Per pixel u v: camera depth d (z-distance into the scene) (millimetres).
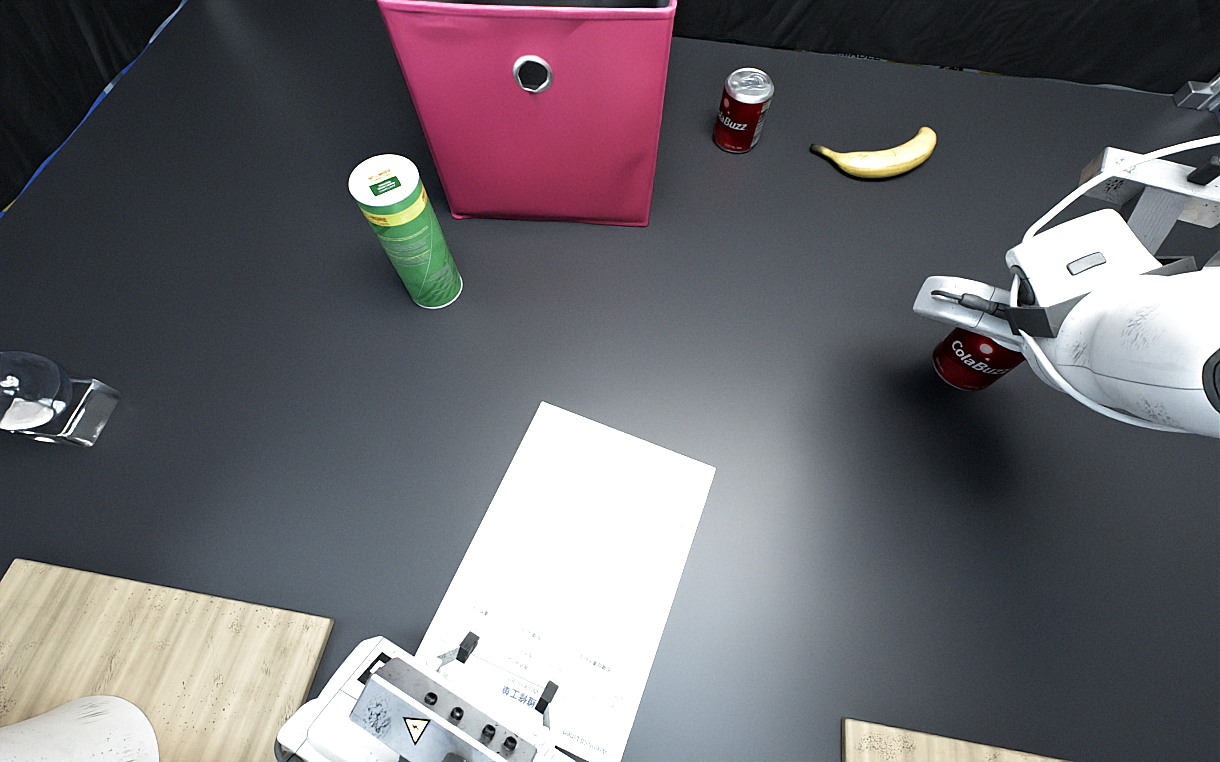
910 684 490
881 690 488
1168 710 484
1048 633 510
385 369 621
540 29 479
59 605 499
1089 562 539
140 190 733
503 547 537
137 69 840
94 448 576
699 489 565
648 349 637
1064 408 611
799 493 565
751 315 659
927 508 560
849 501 562
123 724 443
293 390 608
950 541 546
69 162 754
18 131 719
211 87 825
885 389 618
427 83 532
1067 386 352
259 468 569
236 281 671
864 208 737
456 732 250
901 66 868
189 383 610
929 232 720
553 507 555
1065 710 483
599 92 536
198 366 620
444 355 630
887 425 599
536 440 586
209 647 485
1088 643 507
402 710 254
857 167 739
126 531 539
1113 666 499
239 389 608
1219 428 254
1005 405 612
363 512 550
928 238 715
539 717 475
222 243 696
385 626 505
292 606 512
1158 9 751
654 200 738
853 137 796
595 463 575
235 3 917
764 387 618
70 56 768
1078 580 531
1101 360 309
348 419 594
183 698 468
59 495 554
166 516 546
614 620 509
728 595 521
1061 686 491
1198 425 263
